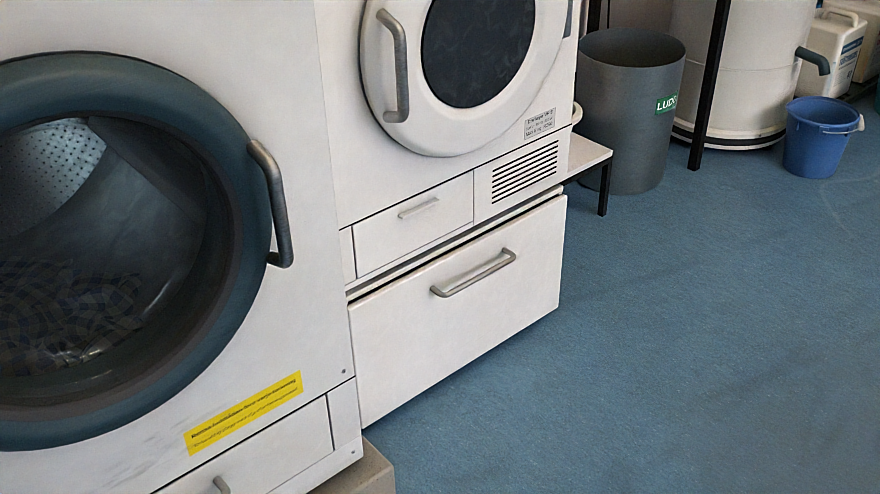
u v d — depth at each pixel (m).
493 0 1.353
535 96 1.545
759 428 1.733
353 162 1.367
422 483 1.629
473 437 1.725
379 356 1.625
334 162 1.340
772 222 2.369
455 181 1.557
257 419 1.277
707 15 2.469
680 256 2.240
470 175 1.578
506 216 1.730
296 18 1.013
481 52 1.386
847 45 2.846
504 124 1.518
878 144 2.740
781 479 1.624
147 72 0.884
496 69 1.430
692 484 1.618
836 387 1.827
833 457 1.667
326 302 1.266
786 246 2.270
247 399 1.243
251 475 1.322
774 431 1.726
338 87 1.279
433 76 1.345
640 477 1.633
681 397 1.810
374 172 1.409
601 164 2.278
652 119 2.351
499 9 1.371
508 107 1.501
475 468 1.658
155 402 1.072
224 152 0.978
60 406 1.000
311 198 1.155
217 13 0.941
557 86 1.641
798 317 2.024
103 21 0.860
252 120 1.034
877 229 2.332
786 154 2.591
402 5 1.239
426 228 1.560
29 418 0.968
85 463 1.094
